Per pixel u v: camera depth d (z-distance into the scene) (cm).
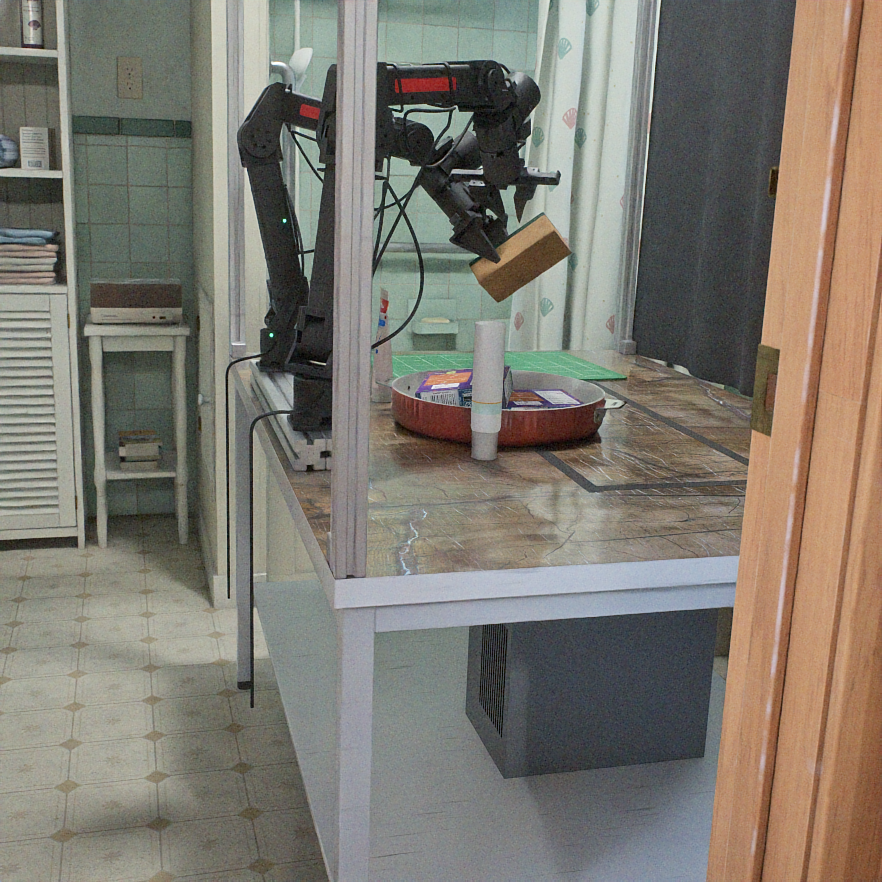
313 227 343.4
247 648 235.5
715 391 202.6
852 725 72.0
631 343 239.5
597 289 293.9
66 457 310.7
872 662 71.0
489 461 148.9
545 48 281.7
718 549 117.3
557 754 165.0
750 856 79.5
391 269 352.9
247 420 224.1
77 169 321.8
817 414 72.1
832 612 71.1
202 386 301.0
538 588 110.6
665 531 122.6
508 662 160.1
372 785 160.8
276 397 164.2
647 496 135.5
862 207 67.1
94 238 327.4
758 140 195.2
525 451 154.8
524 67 349.2
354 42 94.1
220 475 272.9
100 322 309.0
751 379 198.0
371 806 155.6
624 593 114.4
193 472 351.4
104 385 333.2
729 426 174.9
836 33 67.2
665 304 230.7
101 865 177.3
